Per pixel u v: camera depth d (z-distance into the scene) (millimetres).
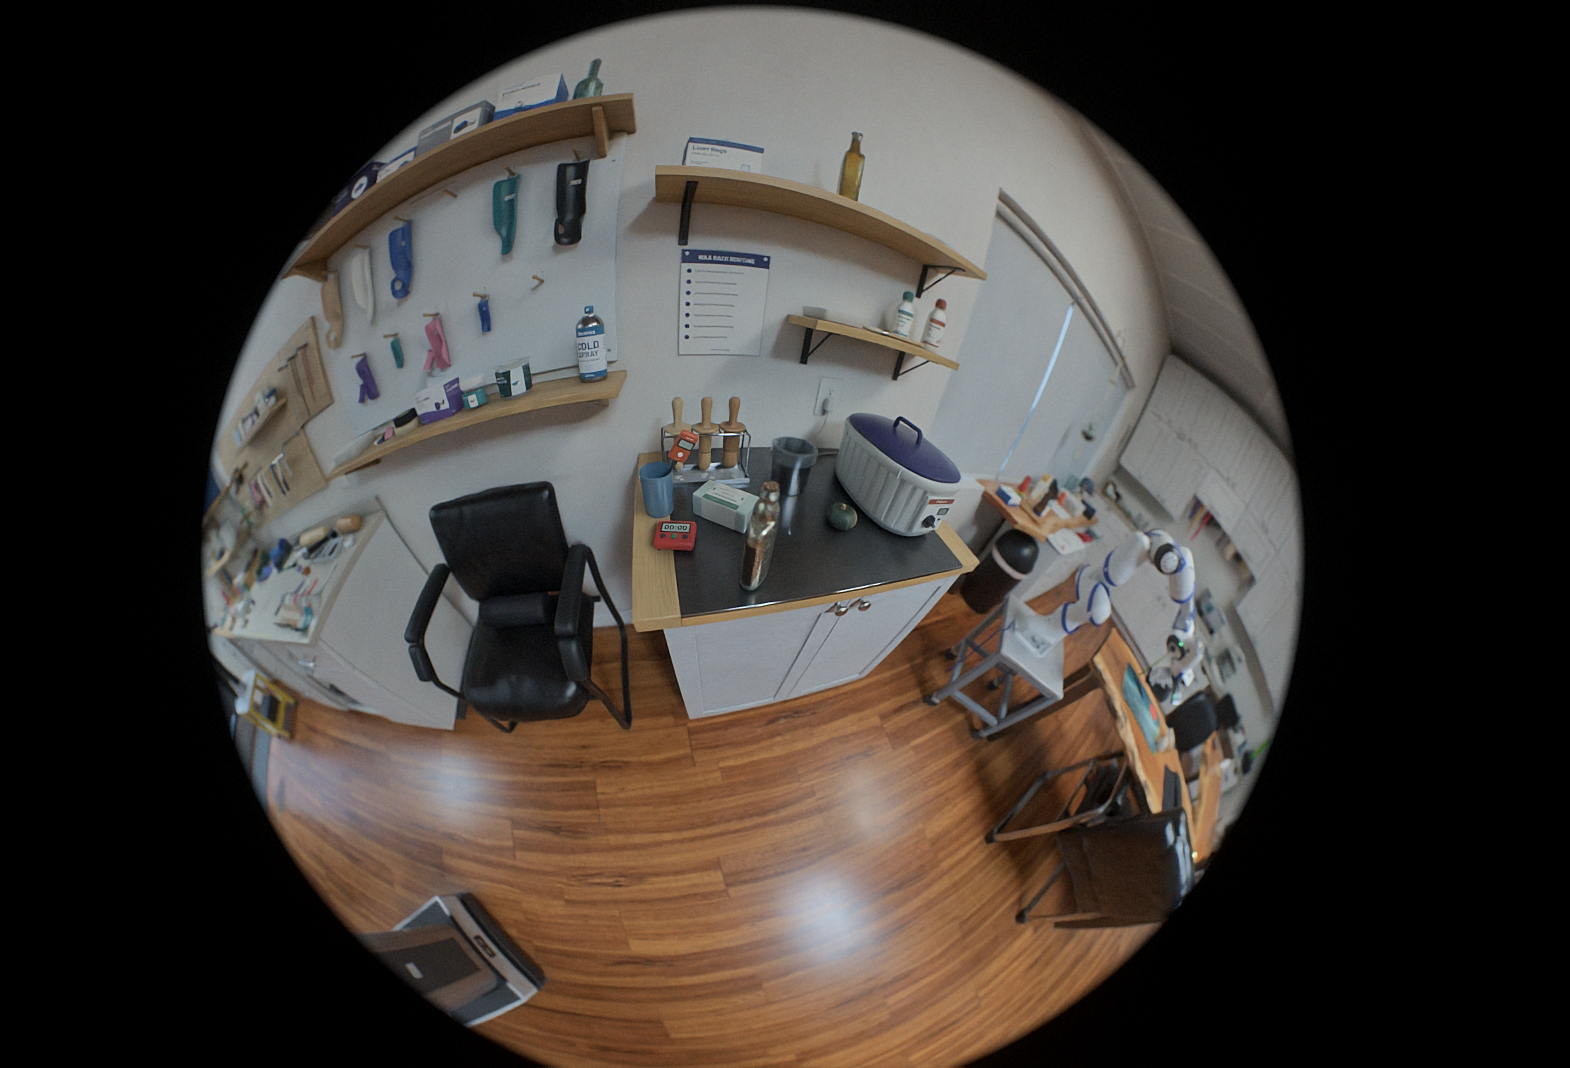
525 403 471
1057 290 593
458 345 409
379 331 237
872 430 665
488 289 352
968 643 1313
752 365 735
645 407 746
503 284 363
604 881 614
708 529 633
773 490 411
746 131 231
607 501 929
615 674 1243
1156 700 1046
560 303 460
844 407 894
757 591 534
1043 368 938
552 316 475
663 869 702
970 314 738
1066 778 861
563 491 849
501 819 658
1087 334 752
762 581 552
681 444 548
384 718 684
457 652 963
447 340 383
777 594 535
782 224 450
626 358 631
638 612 474
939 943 404
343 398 262
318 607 260
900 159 278
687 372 706
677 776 980
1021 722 934
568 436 730
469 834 545
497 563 754
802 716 1217
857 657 990
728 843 812
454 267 262
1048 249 436
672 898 619
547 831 695
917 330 716
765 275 549
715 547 598
